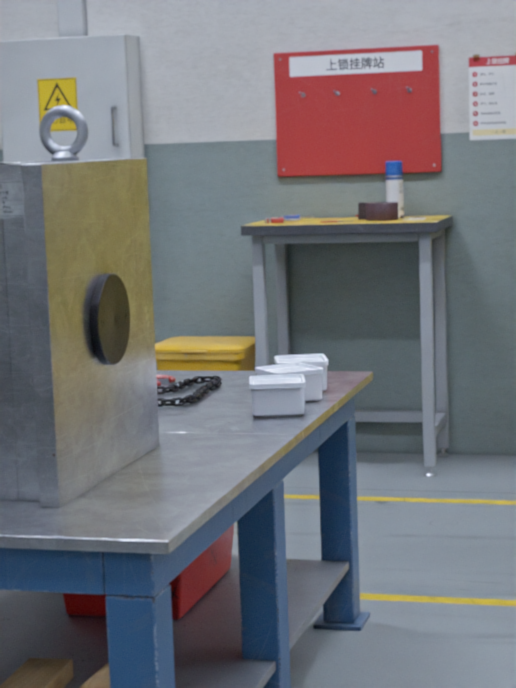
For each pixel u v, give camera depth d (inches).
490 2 213.64
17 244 95.47
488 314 219.64
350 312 224.93
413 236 205.91
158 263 231.71
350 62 219.28
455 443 223.49
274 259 226.86
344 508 144.52
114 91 222.92
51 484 95.38
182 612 129.21
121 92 222.66
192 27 225.35
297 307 226.94
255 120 224.77
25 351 96.32
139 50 227.65
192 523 90.94
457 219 218.94
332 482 144.48
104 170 103.06
